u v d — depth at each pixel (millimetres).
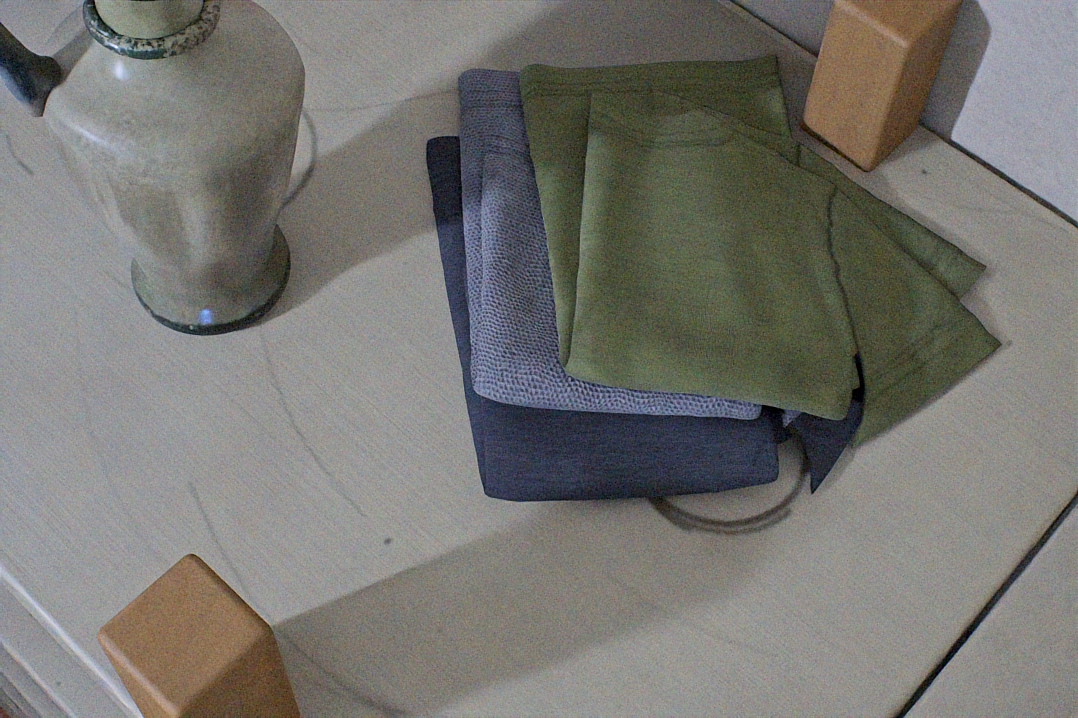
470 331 510
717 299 508
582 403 494
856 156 571
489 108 572
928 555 487
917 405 515
